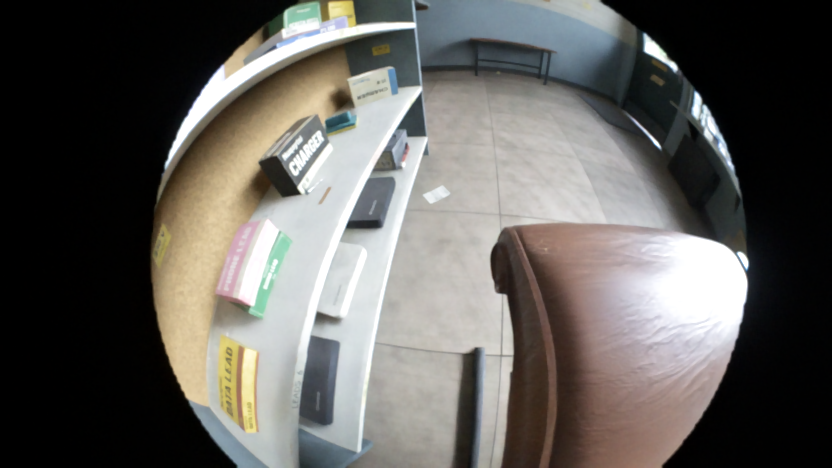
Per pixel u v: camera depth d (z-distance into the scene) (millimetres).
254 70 68
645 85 965
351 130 439
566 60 1444
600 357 54
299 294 233
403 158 693
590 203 734
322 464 194
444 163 853
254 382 165
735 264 62
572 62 1439
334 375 367
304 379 339
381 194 578
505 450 62
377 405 433
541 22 1069
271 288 234
